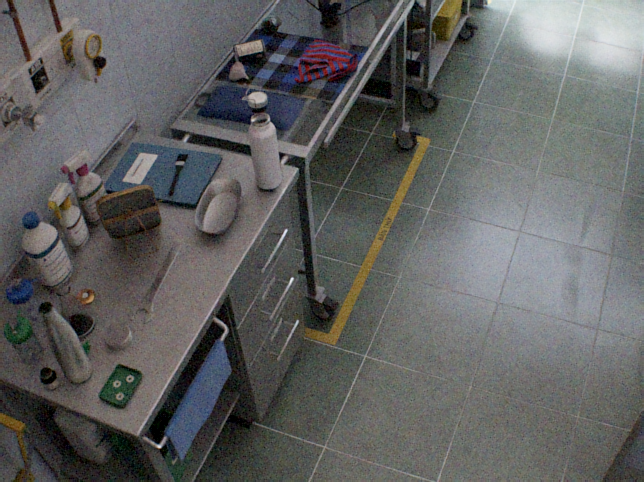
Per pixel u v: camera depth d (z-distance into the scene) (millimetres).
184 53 2537
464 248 3174
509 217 3278
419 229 3257
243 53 2611
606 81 3900
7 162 1847
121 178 2208
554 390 2700
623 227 3206
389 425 2650
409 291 3040
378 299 3022
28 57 1758
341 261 3162
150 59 2351
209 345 2300
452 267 3110
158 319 1881
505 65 4017
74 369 1716
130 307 1910
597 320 2893
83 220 2035
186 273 1976
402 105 3390
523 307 2957
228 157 2266
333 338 2909
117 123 2276
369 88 3926
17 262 1964
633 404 2635
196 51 2609
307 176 2438
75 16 1942
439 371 2786
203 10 2574
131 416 1699
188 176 2197
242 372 2346
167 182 2185
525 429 2604
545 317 2918
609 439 2551
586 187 3378
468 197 3369
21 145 1882
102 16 2054
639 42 4144
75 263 2018
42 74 1809
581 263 3087
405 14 2862
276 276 2363
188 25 2509
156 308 1904
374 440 2614
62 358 1677
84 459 2300
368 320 2957
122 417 1698
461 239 3208
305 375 2806
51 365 1800
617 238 3166
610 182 3392
